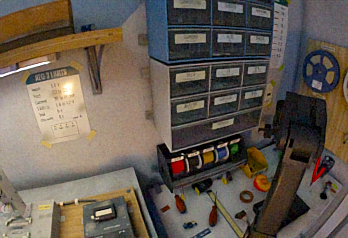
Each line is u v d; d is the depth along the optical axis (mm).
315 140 255
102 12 382
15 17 186
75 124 477
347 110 519
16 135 417
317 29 570
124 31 423
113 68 455
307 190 581
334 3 440
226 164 768
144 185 679
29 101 399
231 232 488
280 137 294
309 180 623
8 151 422
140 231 370
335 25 480
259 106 507
